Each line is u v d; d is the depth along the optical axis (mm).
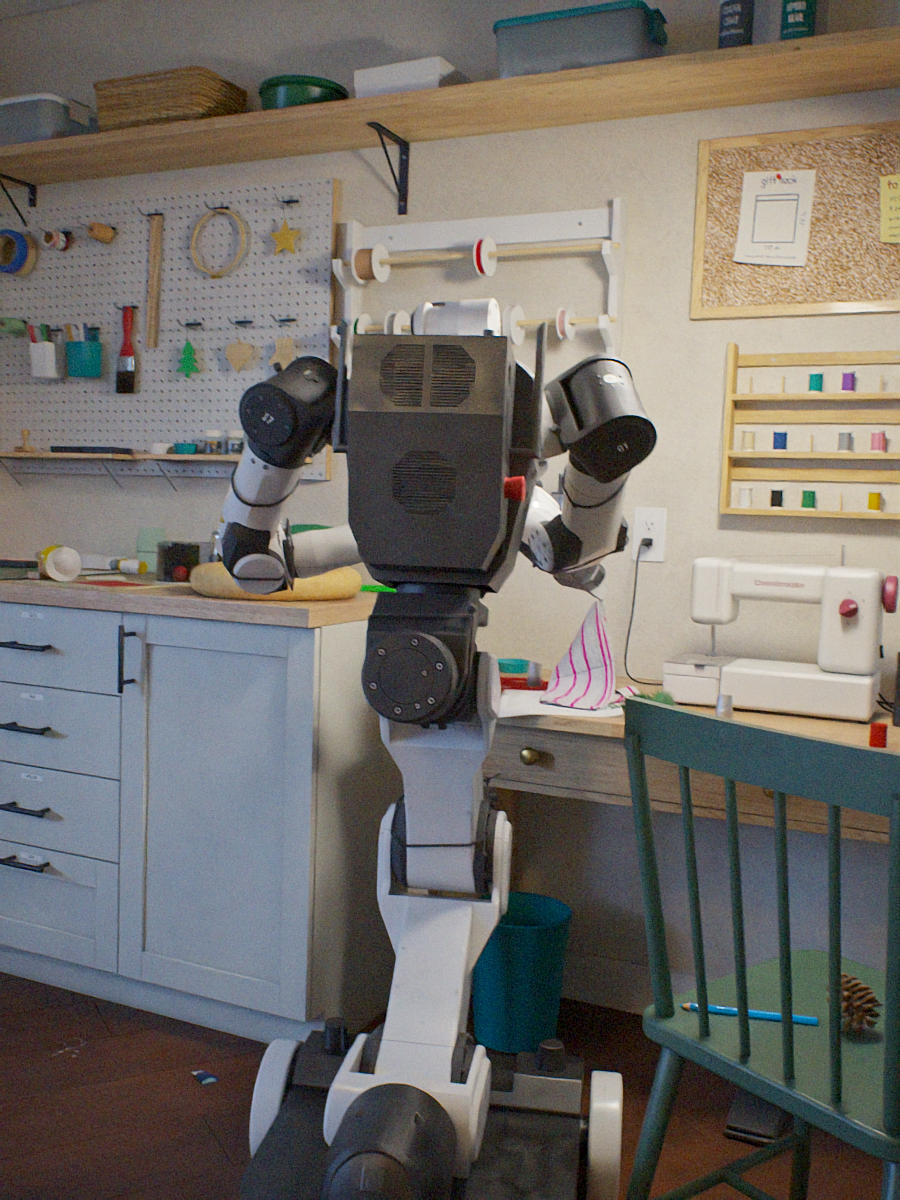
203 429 2936
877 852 2328
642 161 2449
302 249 2783
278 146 2729
